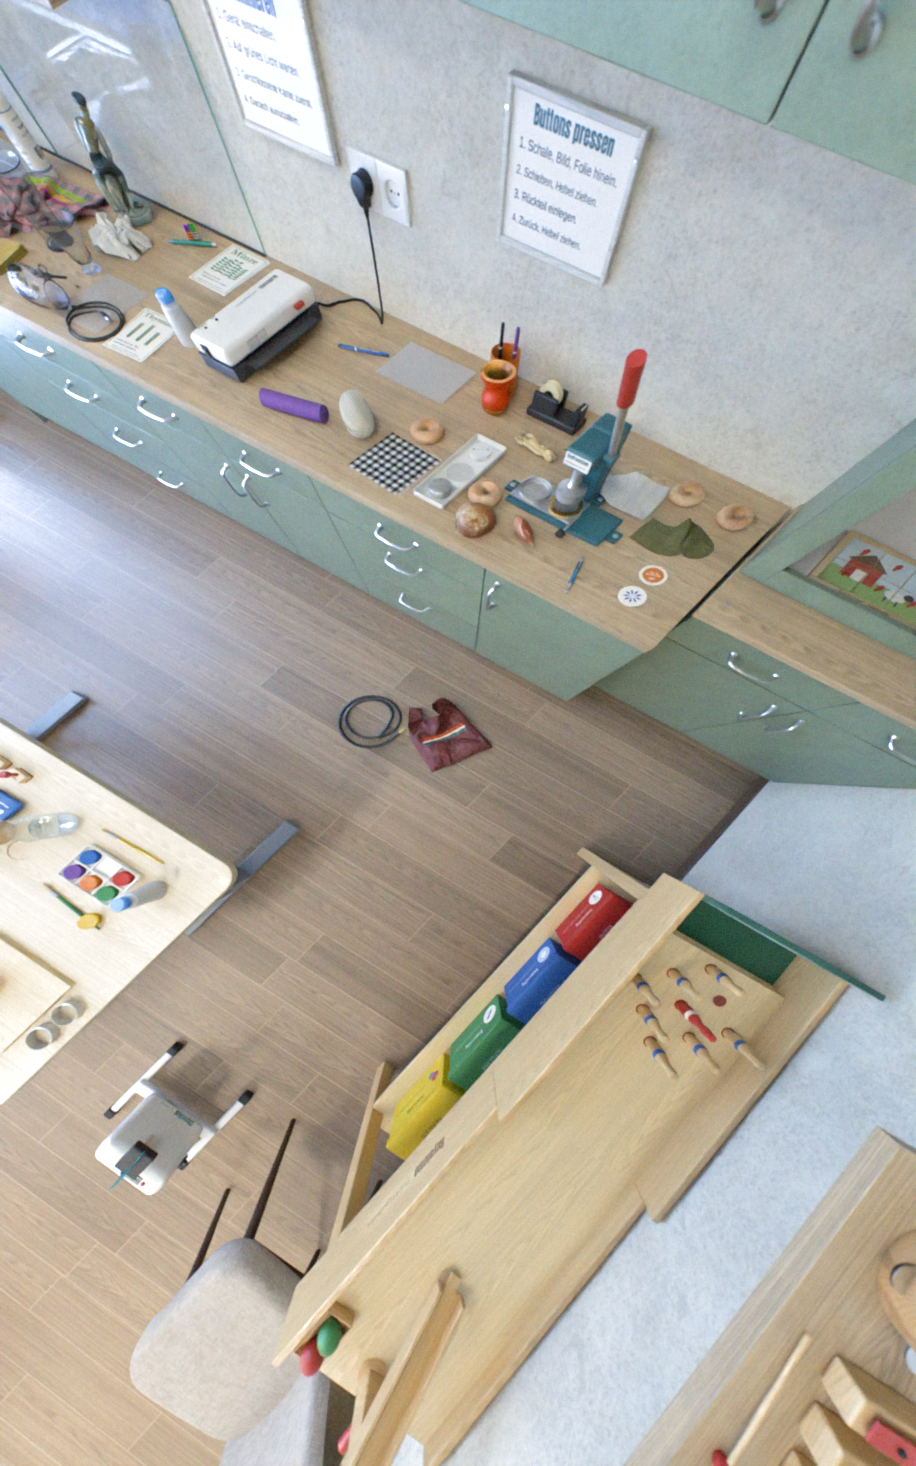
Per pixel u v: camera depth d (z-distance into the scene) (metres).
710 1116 0.877
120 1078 1.564
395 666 1.815
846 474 0.810
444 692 1.796
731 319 0.719
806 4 0.326
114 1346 1.434
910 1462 0.402
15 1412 1.406
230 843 1.698
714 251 0.656
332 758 1.752
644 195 0.640
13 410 2.023
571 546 0.949
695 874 1.580
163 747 1.761
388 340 1.038
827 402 0.754
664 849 1.691
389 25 0.619
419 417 1.003
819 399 0.756
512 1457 0.727
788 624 0.897
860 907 1.000
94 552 1.903
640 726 1.771
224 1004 1.603
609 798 1.724
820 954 0.987
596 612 0.924
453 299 0.935
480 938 1.639
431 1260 0.868
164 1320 1.072
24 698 1.796
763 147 0.547
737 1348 0.459
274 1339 1.052
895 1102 0.701
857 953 0.926
